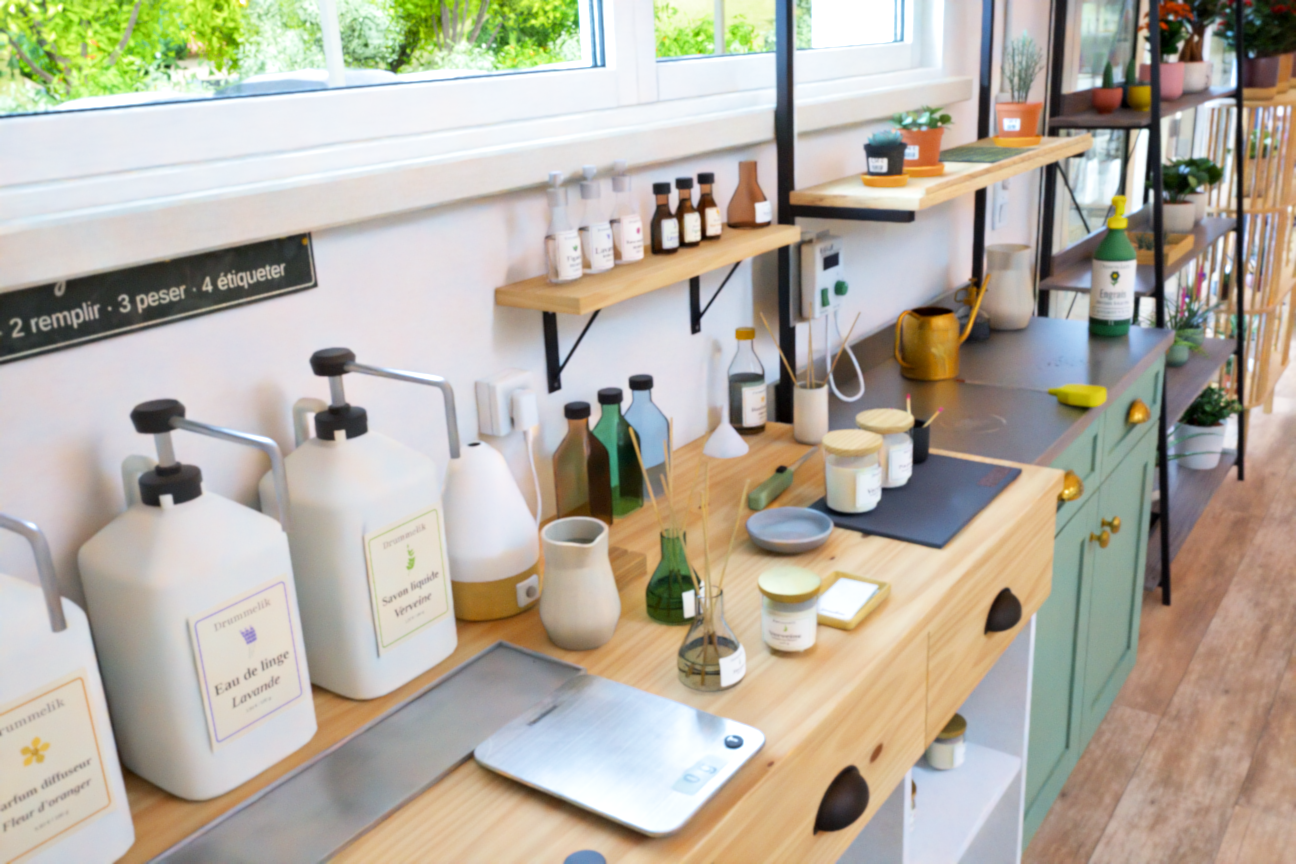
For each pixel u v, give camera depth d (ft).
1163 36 10.562
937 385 7.104
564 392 5.244
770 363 6.754
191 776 3.338
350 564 3.687
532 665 4.021
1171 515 11.538
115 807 3.096
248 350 3.855
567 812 3.262
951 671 4.676
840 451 4.935
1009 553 5.081
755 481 5.566
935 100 7.717
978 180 6.337
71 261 3.162
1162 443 9.963
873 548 4.800
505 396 4.744
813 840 3.791
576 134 4.959
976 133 8.842
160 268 3.525
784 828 3.594
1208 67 11.817
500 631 4.275
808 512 4.972
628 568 4.542
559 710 3.648
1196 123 18.003
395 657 3.869
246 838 3.209
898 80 7.586
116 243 3.258
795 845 3.680
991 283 8.212
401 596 3.846
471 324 4.694
